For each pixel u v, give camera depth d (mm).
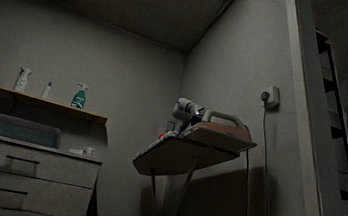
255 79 1366
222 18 2099
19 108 1891
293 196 909
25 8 2209
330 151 916
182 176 1871
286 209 920
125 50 2484
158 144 1200
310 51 1114
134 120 2246
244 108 1379
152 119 2325
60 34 2257
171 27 2474
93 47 2347
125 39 2533
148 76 2483
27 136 1481
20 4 2204
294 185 919
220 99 1680
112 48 2430
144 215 1980
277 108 1132
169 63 2655
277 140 1070
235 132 1052
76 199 1431
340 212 822
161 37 2626
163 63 2621
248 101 1364
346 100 2754
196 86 2179
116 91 2278
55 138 1561
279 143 1054
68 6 2379
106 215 1868
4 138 1385
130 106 2280
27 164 1395
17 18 2145
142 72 2471
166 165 1548
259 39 1454
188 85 2387
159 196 2086
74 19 2374
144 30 2567
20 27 2127
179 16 2330
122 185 1995
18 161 1383
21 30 2121
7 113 1846
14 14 2147
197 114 1543
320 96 1018
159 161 1477
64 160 1481
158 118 2355
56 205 1380
